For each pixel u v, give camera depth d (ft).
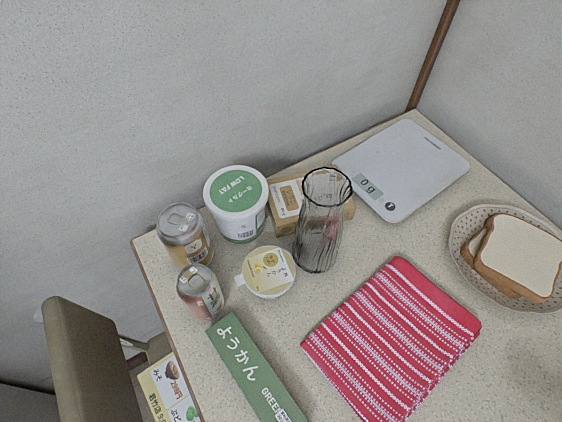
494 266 1.884
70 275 2.349
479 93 2.432
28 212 1.821
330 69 2.197
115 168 1.899
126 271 2.644
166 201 2.303
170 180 2.181
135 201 2.157
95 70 1.480
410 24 2.278
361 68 2.342
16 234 1.883
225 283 2.010
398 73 2.597
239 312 1.918
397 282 1.949
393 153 2.459
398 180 2.328
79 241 2.161
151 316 3.400
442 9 2.334
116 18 1.380
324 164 2.493
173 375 2.476
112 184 1.968
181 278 1.643
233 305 1.940
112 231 2.247
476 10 2.215
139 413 1.833
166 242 1.729
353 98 2.536
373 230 2.194
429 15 2.310
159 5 1.425
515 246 1.957
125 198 2.096
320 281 2.012
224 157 2.282
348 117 2.676
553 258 1.912
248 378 1.639
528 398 1.686
